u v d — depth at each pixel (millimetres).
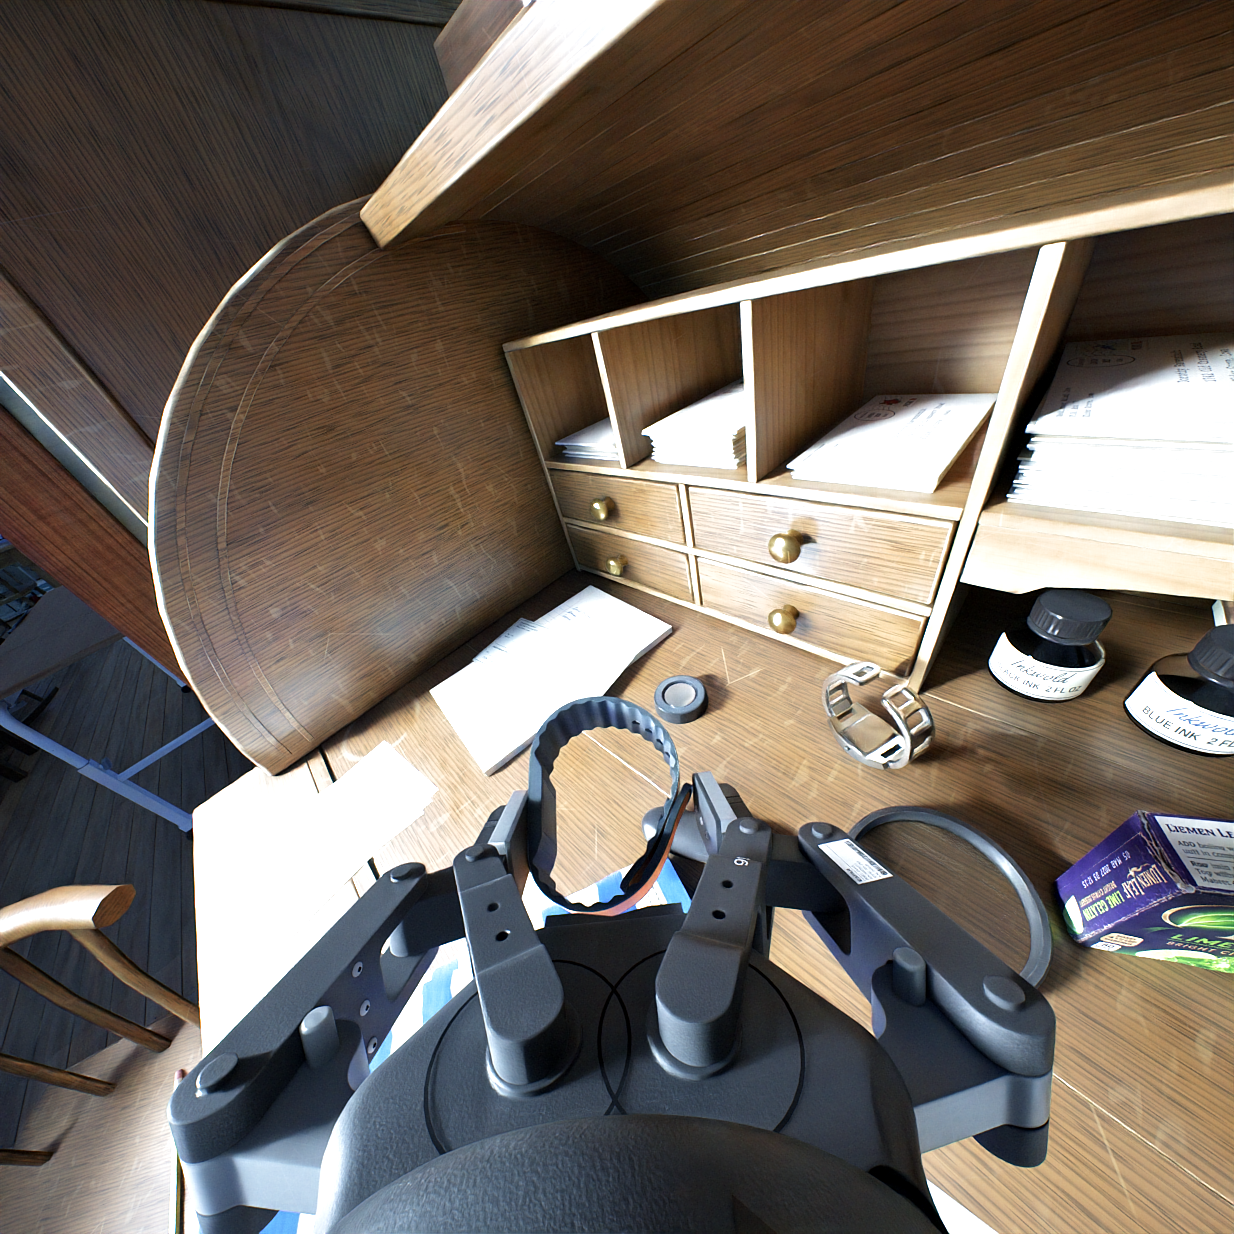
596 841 250
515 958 70
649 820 236
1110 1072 138
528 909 228
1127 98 181
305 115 300
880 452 240
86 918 360
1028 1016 57
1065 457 169
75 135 236
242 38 267
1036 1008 58
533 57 142
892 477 217
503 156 195
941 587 223
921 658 256
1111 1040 144
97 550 606
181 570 266
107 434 280
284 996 73
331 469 309
